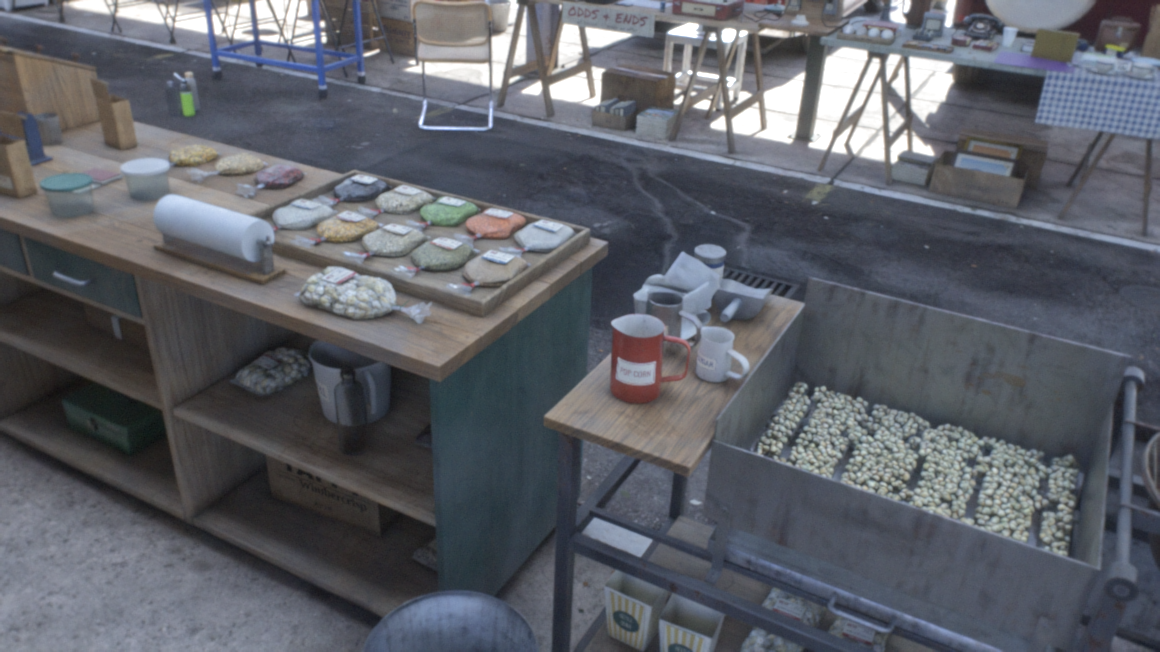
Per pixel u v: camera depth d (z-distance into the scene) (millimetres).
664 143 5819
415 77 6980
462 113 6209
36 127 2600
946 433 1872
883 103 5132
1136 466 3031
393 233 2186
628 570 1711
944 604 1487
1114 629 1293
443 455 1908
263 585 2419
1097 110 4585
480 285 2034
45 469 2794
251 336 2513
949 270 4318
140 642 2240
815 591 1621
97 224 2267
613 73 6254
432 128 5824
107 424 2694
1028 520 1653
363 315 1899
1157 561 1480
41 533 2554
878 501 1468
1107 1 6117
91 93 2931
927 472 1755
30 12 8439
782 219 4787
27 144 2625
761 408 1836
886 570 1514
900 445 1830
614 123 6015
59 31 7823
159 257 2121
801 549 1580
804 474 1514
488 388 2003
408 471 2142
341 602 2378
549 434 2352
